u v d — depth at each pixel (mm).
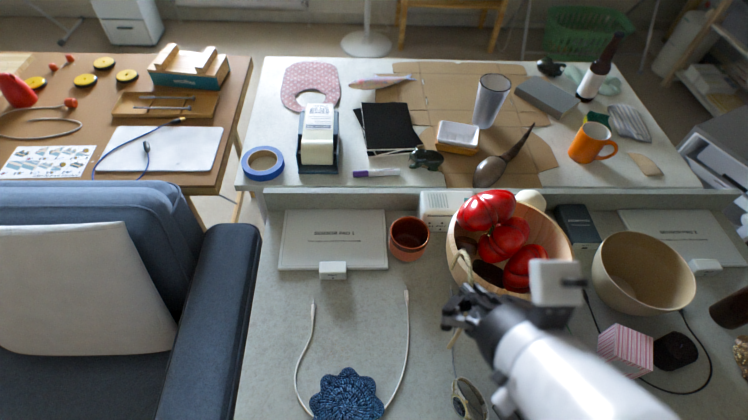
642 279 866
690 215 1009
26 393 953
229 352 880
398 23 3008
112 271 779
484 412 707
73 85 1247
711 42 2497
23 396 949
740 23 2166
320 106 1115
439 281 873
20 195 834
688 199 992
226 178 2004
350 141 1140
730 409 735
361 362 758
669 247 814
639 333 747
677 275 807
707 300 873
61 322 837
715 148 1517
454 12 3005
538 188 1054
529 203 882
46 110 1168
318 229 932
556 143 1174
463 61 1428
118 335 897
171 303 1010
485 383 744
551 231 820
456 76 1362
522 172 1089
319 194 928
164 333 954
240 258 1023
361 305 830
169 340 977
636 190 974
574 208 976
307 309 819
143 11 2524
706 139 1437
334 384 723
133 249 791
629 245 861
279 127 1165
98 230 746
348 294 844
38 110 1166
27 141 1085
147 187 929
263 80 1305
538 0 2953
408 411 709
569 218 956
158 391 971
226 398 834
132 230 829
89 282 777
